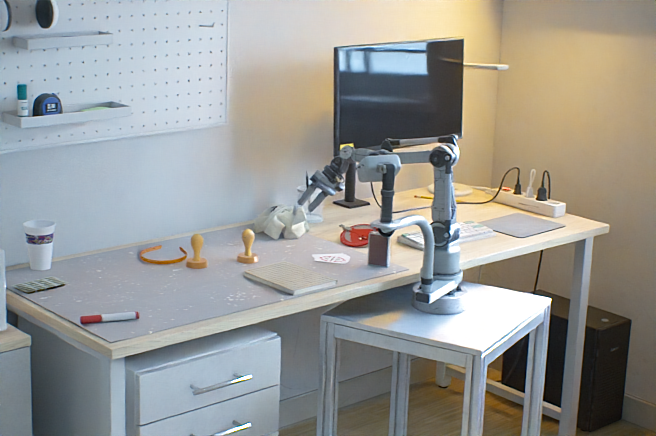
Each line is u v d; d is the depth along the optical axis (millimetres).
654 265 4171
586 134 4299
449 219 3267
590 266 4023
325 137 4056
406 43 3859
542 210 4058
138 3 3458
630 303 4265
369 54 3764
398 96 3872
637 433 4240
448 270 3331
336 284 3288
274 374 3195
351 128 3765
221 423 3112
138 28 3475
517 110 4507
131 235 3639
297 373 4199
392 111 3866
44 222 3352
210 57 3657
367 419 4275
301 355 4194
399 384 3751
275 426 3236
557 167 4411
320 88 3997
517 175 4147
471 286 3575
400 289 3528
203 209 3792
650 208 4151
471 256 3591
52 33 3304
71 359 3137
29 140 3327
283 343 4128
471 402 3147
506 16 4482
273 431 3246
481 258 3592
